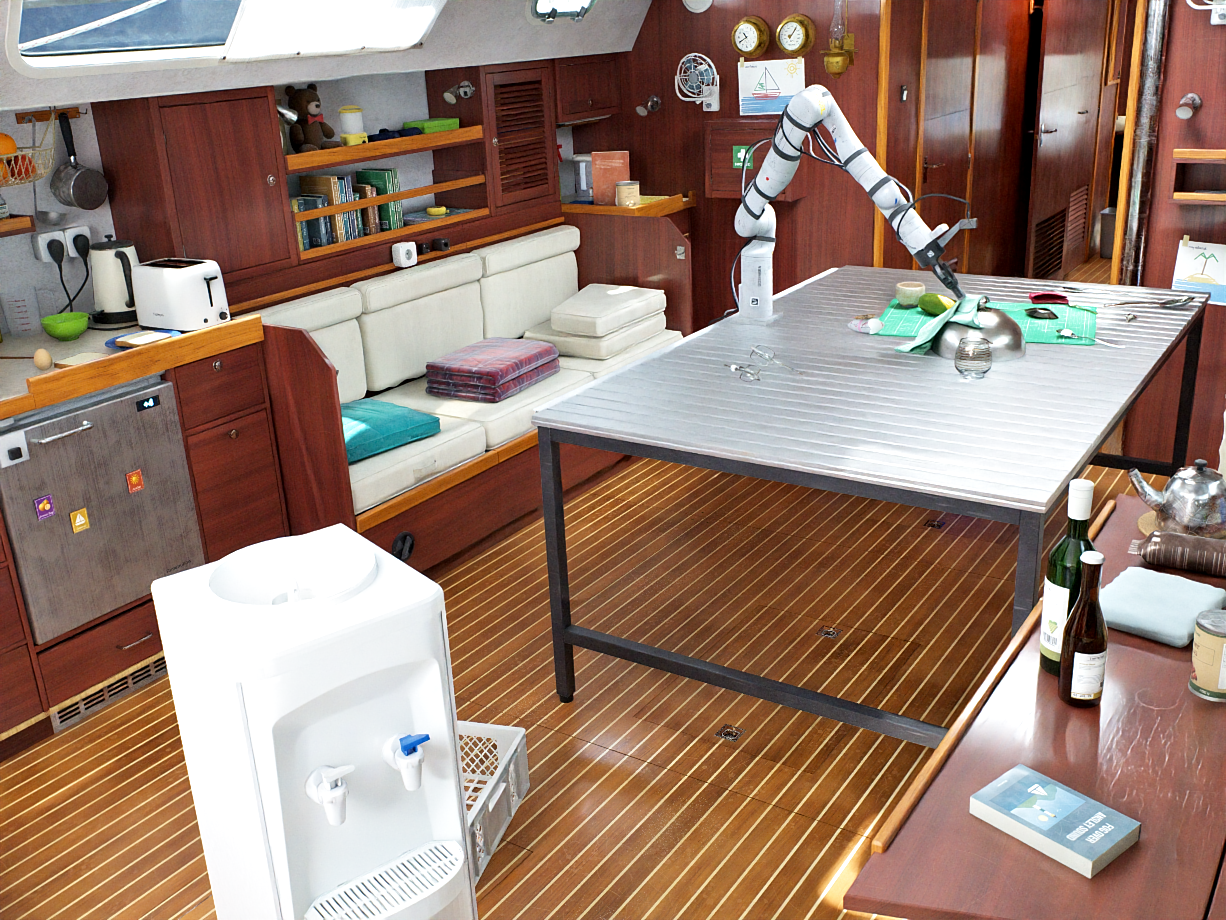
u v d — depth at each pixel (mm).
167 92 3371
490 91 4598
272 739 1523
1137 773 1567
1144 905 1341
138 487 3126
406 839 1733
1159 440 4515
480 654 3398
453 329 4488
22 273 3459
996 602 3547
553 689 3204
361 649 1564
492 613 3629
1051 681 1787
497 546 4088
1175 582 1991
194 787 1805
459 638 3492
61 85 3086
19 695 2957
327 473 3450
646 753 2908
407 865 1713
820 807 2682
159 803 2809
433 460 3745
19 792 2876
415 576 1668
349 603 1600
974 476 2380
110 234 3497
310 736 1589
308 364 3346
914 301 3666
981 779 1572
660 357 3302
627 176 5066
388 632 1584
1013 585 3644
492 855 2579
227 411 3350
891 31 4643
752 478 4568
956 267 5737
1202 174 4155
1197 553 2068
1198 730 1651
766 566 3846
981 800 1491
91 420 2988
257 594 1690
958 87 5364
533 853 2579
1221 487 2185
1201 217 4199
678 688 3180
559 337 4622
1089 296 3732
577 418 2837
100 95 3201
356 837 1677
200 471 3305
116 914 2460
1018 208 6446
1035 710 1717
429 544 3759
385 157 4194
